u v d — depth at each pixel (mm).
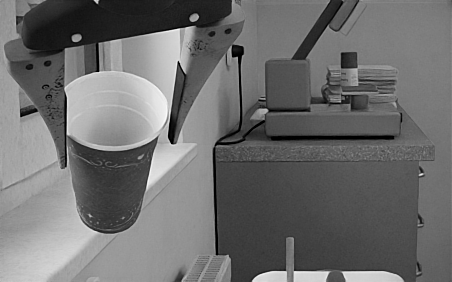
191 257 1725
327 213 2026
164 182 1310
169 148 1569
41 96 469
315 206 2028
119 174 552
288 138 2146
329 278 461
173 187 1534
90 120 592
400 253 2018
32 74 449
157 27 453
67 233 928
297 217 2038
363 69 2743
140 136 599
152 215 1351
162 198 1433
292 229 2044
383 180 1995
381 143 2016
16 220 995
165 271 1452
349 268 2041
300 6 3284
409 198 1994
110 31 441
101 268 1042
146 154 552
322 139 2112
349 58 2556
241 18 485
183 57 505
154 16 444
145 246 1297
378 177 1996
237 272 2081
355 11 2071
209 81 1999
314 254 2047
